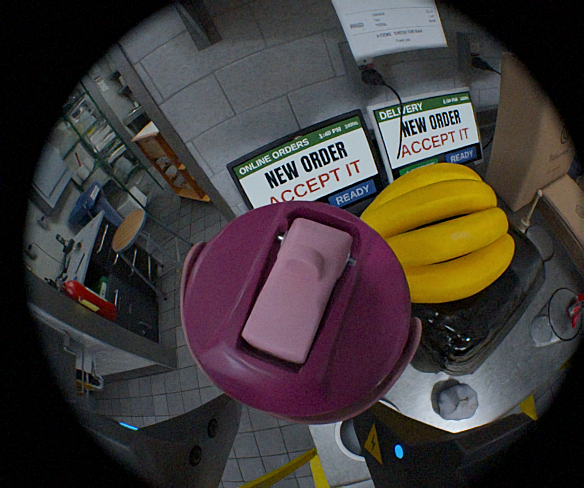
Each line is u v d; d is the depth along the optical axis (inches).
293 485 34.77
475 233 7.29
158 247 57.41
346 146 16.28
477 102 19.40
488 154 18.98
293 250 2.41
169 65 11.57
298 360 2.27
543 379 8.90
